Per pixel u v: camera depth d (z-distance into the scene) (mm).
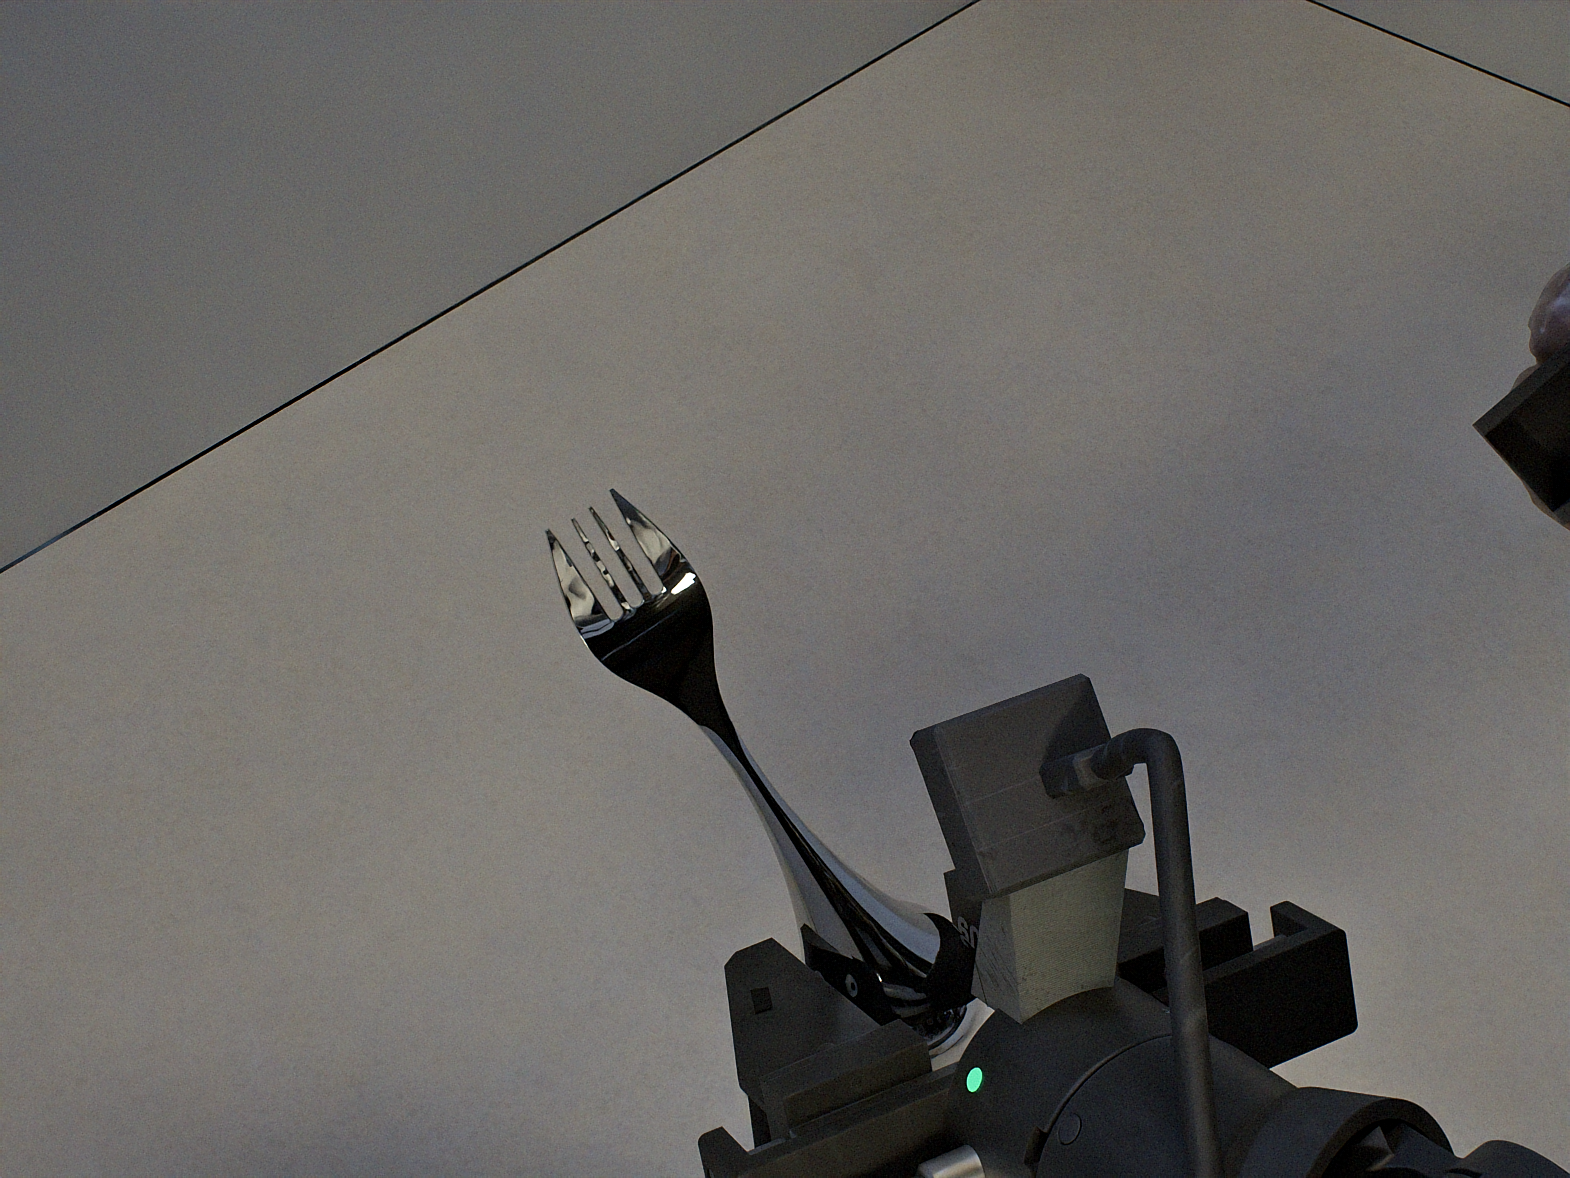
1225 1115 453
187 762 864
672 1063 768
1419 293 1056
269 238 959
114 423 945
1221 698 881
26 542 940
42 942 806
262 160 937
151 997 789
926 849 831
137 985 793
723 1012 782
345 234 988
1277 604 917
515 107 1027
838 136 1150
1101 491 964
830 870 584
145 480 971
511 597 924
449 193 1022
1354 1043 772
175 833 840
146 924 811
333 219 979
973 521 952
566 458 982
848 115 1163
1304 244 1083
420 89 981
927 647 902
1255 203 1107
